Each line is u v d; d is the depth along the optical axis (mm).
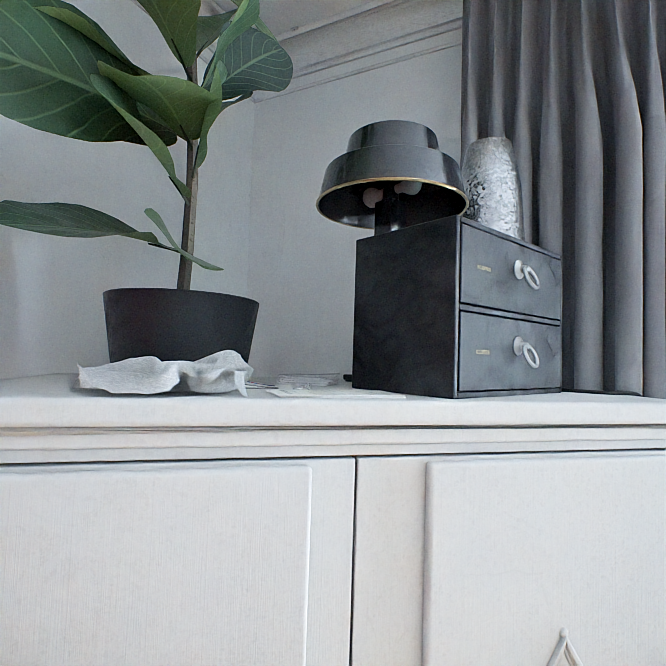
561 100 1120
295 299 1580
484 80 1230
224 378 492
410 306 595
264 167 1681
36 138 1017
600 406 565
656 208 918
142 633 423
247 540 451
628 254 904
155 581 428
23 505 404
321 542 485
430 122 1392
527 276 614
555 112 1052
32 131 1010
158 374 445
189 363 508
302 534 465
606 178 1081
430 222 578
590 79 1002
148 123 662
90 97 581
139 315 620
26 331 1000
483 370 577
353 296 1476
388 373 617
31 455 422
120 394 464
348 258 1494
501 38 1188
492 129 1137
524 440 549
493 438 537
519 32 1151
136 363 496
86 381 434
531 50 1162
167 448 452
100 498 420
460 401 522
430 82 1400
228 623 443
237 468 456
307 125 1603
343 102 1541
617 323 912
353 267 1483
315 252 1554
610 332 1021
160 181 1327
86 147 1123
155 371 472
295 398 483
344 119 1535
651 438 597
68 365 1085
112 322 645
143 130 531
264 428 466
